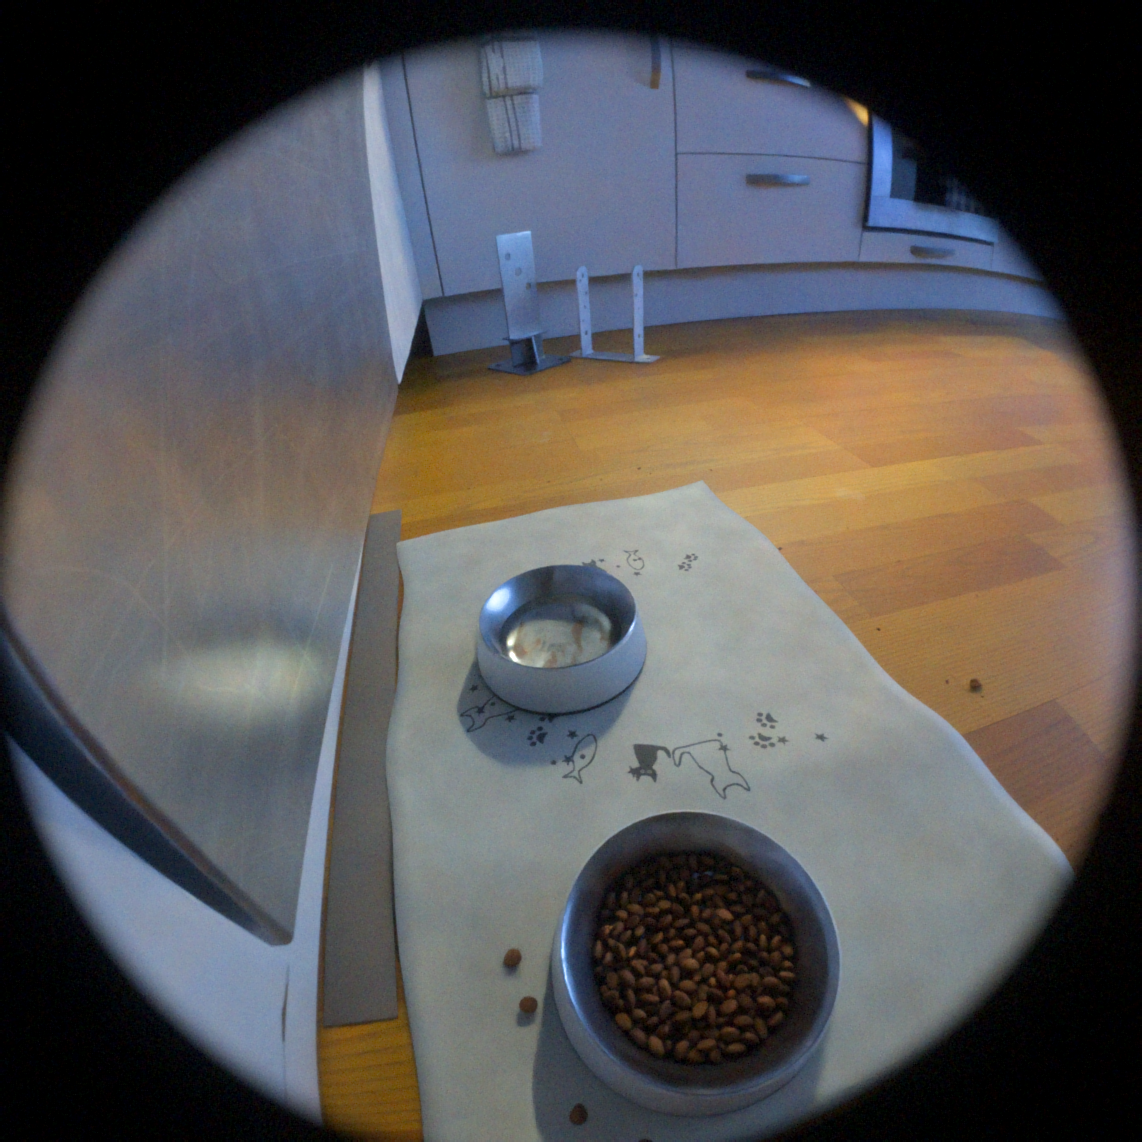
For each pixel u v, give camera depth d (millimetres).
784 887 250
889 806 305
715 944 242
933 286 1510
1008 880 255
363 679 438
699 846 278
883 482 633
